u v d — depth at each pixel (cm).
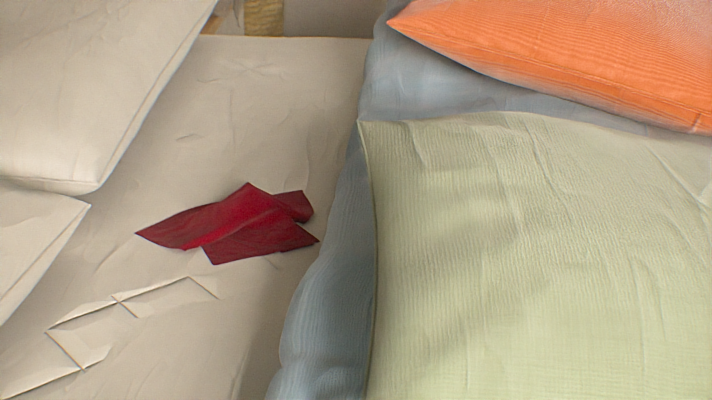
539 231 72.2
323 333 85.5
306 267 114.8
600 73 118.5
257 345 101.8
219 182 132.4
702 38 120.4
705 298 67.4
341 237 100.5
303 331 86.2
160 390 95.7
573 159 81.6
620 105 120.1
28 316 106.6
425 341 64.8
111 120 127.5
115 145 126.5
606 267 68.8
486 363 62.9
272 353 100.7
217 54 173.8
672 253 70.5
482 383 62.1
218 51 174.8
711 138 130.3
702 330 65.6
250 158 138.8
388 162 87.0
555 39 119.1
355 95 157.7
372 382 64.4
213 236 118.3
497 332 64.3
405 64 139.7
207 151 141.4
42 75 130.3
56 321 105.8
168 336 103.4
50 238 106.6
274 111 153.0
